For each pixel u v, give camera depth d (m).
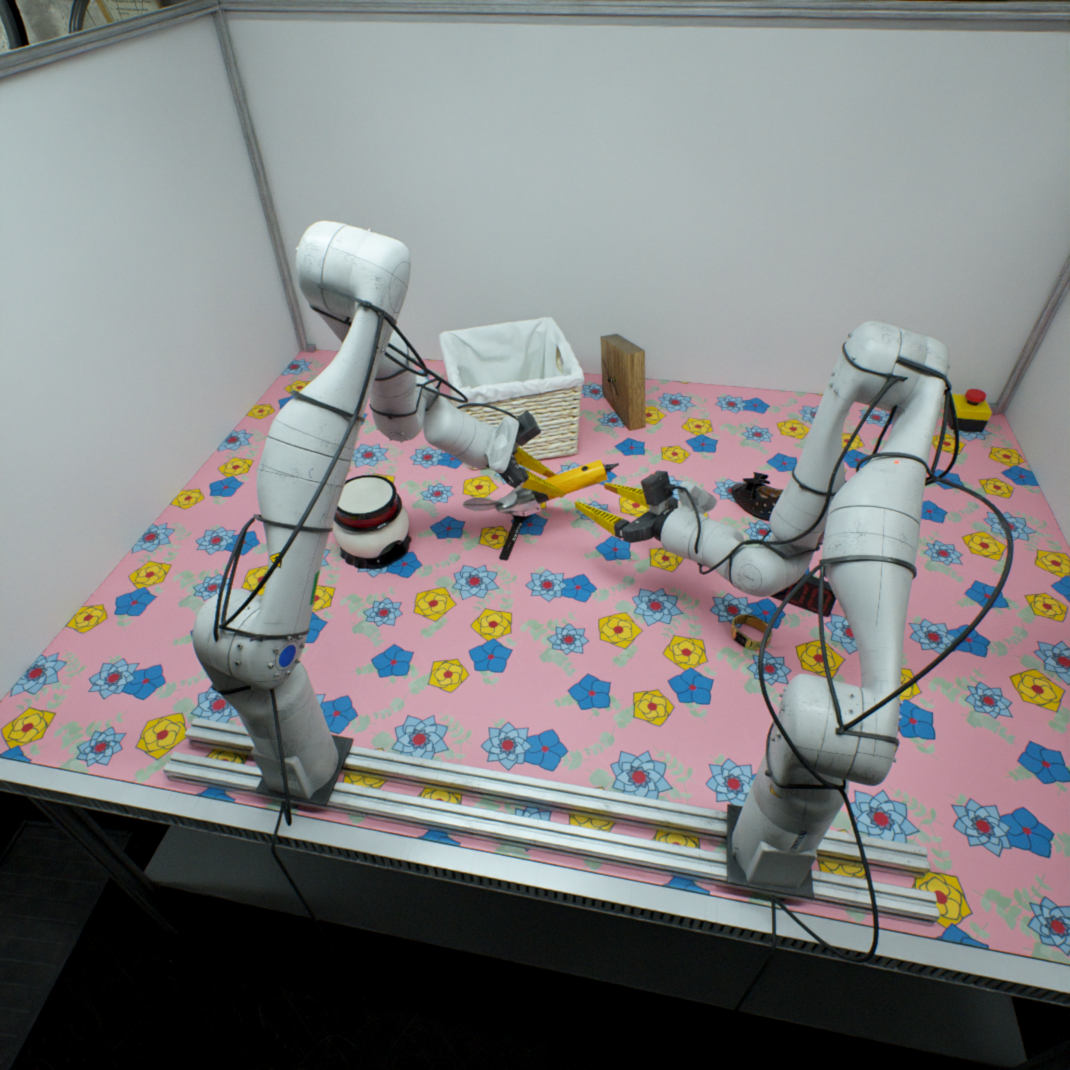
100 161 1.203
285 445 0.751
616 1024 1.501
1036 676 1.143
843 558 0.742
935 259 1.491
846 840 0.929
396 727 1.094
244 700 0.846
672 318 1.689
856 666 1.162
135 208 1.292
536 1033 1.496
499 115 1.468
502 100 1.448
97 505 1.289
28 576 1.162
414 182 1.592
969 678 1.142
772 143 1.407
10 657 1.147
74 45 1.107
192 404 1.517
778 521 0.960
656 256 1.599
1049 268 1.461
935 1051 1.280
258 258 1.690
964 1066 1.440
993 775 1.022
